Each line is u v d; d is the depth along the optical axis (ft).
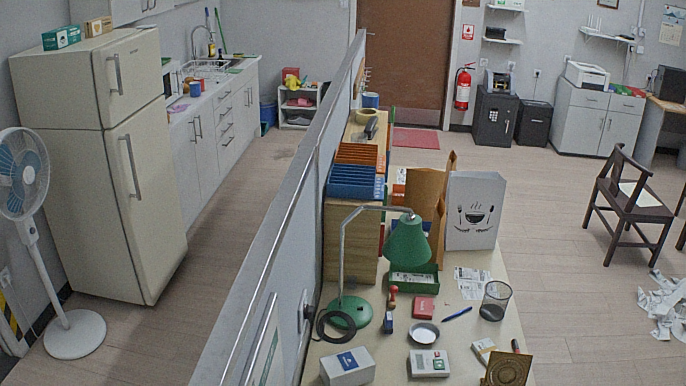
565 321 7.786
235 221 10.564
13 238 6.240
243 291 2.224
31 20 6.115
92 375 6.261
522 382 3.537
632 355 6.868
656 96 13.534
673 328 7.237
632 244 8.903
